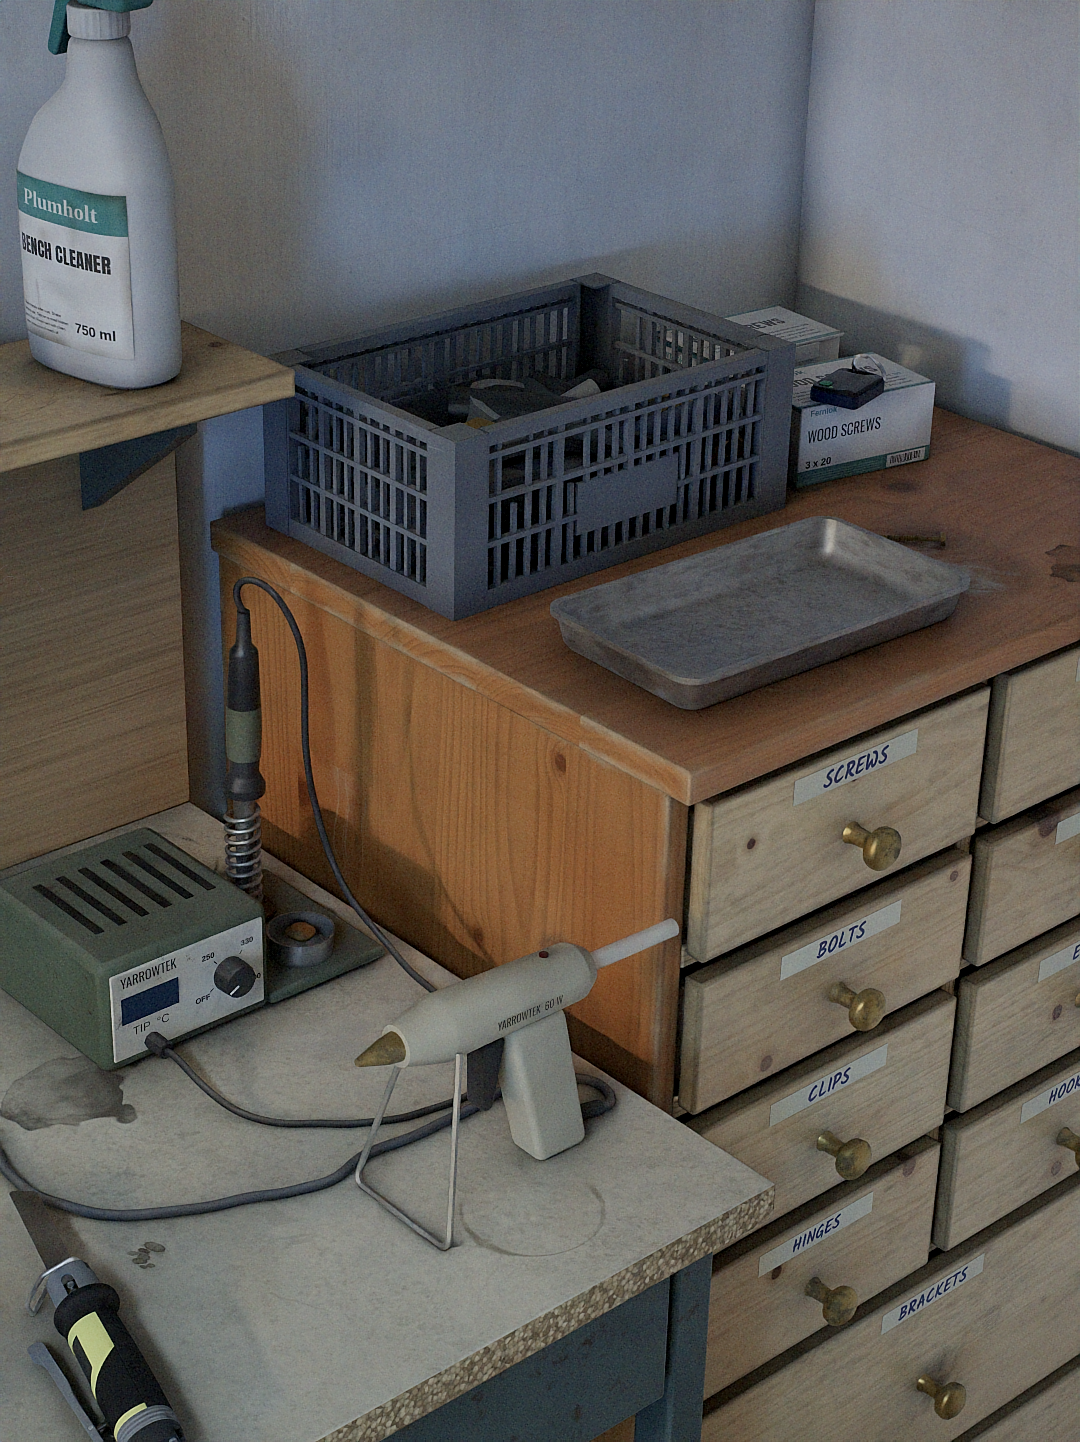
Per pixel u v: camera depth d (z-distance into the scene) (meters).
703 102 2.003
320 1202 1.467
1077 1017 1.905
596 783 1.577
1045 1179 1.958
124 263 1.538
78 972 1.549
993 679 1.704
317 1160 1.501
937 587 1.703
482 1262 1.423
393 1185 1.482
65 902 1.594
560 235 1.953
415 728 1.705
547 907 1.651
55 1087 1.559
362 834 1.789
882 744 1.624
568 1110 1.498
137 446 1.642
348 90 1.777
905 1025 1.756
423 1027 1.398
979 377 2.028
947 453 1.954
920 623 1.668
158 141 1.530
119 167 1.517
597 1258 1.428
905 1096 1.787
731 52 2.004
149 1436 1.263
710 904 1.565
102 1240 1.433
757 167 2.068
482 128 1.867
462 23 1.821
